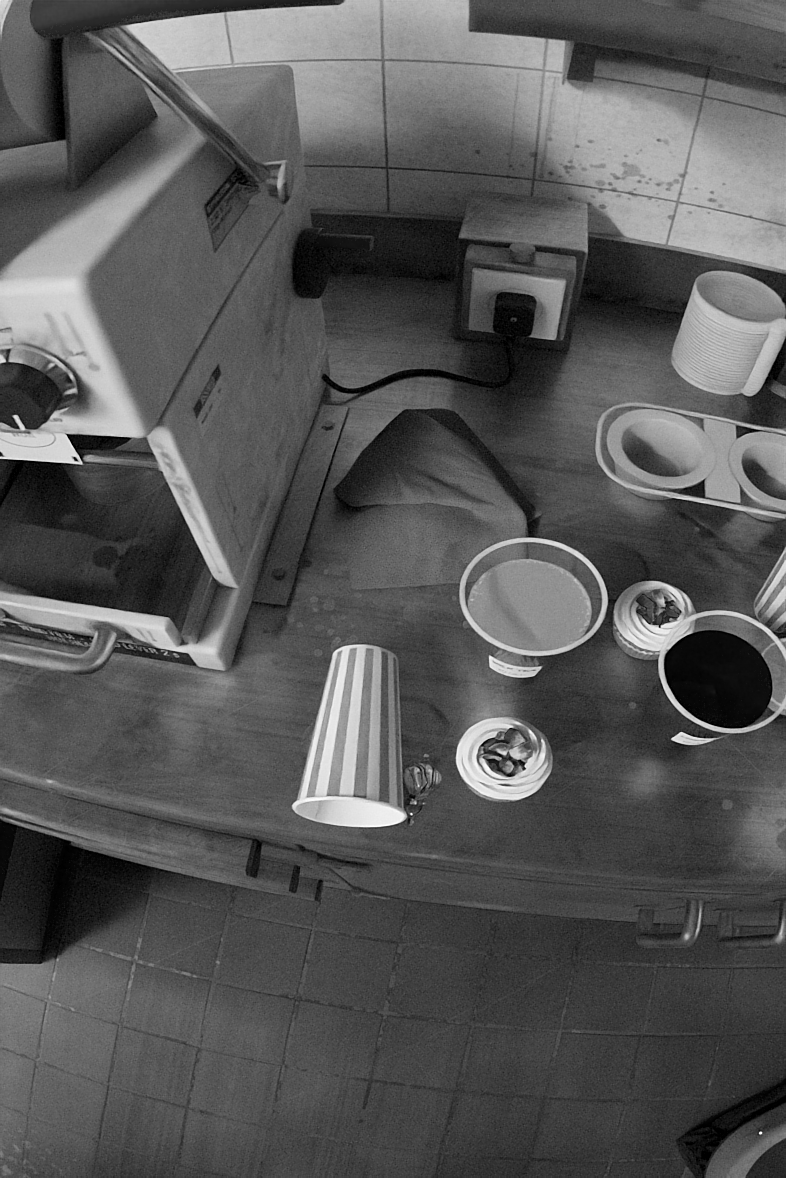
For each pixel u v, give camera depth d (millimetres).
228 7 174
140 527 613
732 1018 1179
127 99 341
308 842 549
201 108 288
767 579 599
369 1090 1139
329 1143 1075
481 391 756
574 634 511
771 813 539
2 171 360
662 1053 1153
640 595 577
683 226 722
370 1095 1132
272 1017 1214
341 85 620
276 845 636
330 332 806
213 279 419
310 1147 1070
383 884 891
